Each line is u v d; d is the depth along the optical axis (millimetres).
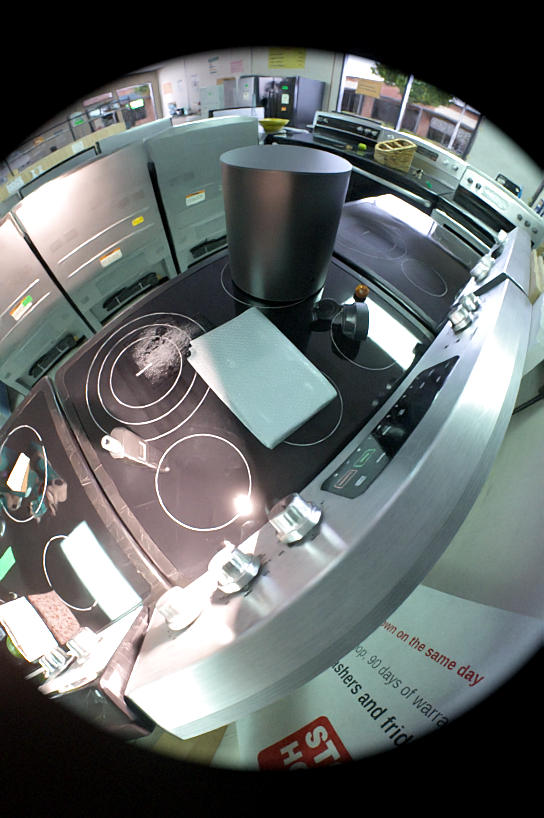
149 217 1162
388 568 141
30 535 341
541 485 551
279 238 378
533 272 300
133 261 1348
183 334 507
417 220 767
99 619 298
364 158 1145
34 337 1129
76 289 1171
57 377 469
